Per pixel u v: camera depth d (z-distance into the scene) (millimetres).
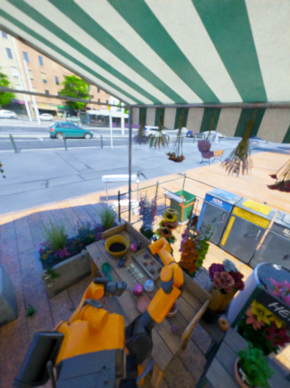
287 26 383
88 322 671
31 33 794
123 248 1640
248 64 538
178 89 873
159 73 760
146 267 1468
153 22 478
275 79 572
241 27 417
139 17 475
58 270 1771
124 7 456
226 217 2582
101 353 591
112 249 1605
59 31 679
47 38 783
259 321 944
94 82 1182
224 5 376
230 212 2551
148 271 1431
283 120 713
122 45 630
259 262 2361
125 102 1411
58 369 569
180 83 798
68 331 667
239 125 854
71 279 1957
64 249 1926
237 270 1214
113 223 2548
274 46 445
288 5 341
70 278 1940
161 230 1566
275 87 615
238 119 851
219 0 368
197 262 1352
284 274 1358
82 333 653
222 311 1310
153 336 1007
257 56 494
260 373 689
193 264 1361
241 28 420
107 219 2192
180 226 3109
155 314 683
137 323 707
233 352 924
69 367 548
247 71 572
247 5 363
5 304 1505
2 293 1458
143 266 1438
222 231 2708
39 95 1002
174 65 660
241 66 556
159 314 683
